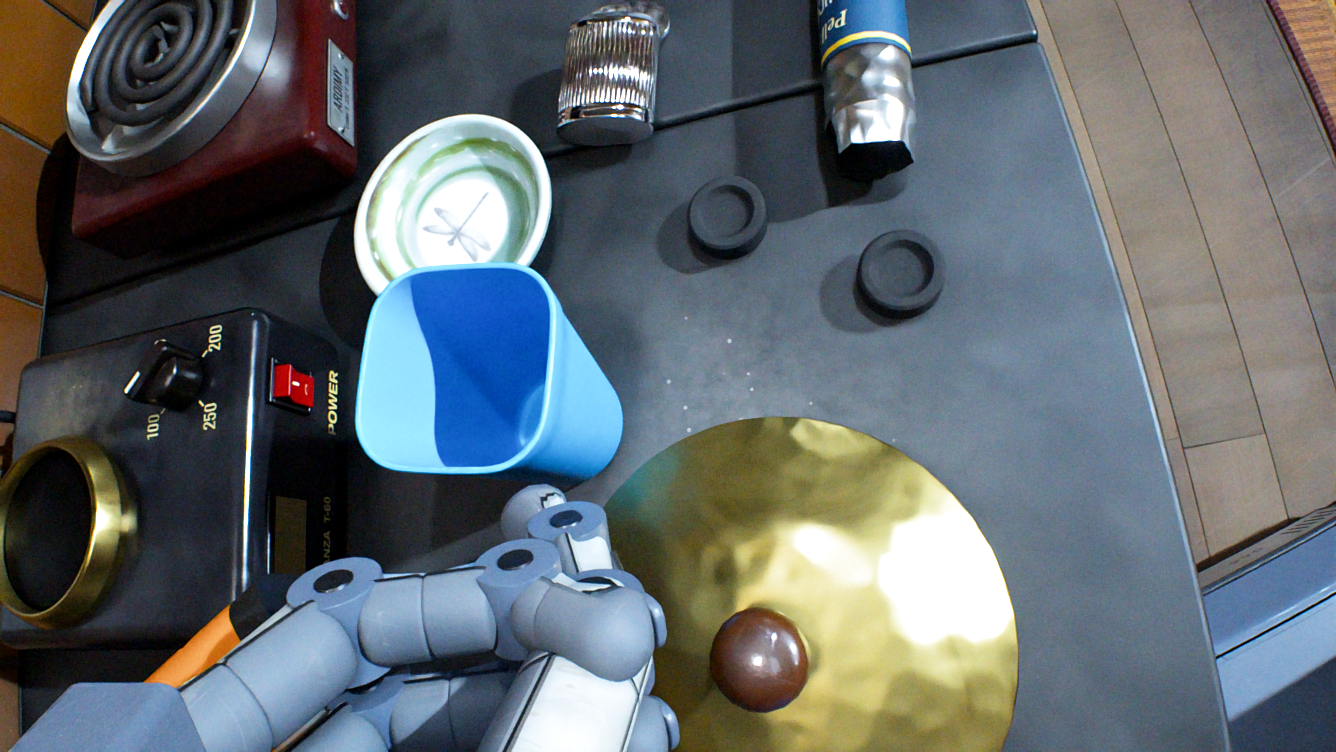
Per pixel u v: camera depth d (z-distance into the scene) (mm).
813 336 301
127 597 277
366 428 229
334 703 140
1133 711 244
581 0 368
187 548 274
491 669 145
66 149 447
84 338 405
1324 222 1060
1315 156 1083
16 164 407
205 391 288
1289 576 792
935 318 291
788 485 210
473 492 322
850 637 191
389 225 350
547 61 364
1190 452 1045
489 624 134
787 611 195
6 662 358
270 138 329
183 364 280
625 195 337
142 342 304
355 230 341
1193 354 1073
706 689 196
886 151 307
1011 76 305
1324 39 1110
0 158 397
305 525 301
